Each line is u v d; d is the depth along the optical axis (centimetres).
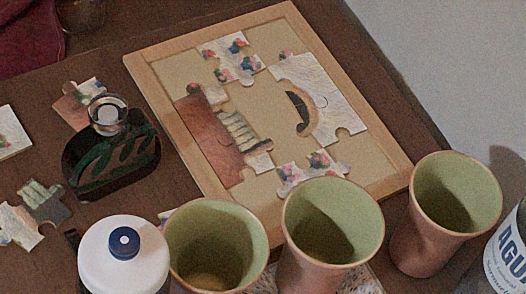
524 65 80.4
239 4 113.3
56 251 80.7
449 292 85.0
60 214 82.2
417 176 77.5
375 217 73.9
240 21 97.3
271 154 89.5
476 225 78.1
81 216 83.0
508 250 70.4
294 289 78.4
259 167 87.9
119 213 83.8
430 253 79.9
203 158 87.4
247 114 91.6
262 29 97.9
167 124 88.8
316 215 77.4
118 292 60.8
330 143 90.7
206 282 80.5
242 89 93.1
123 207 84.2
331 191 75.5
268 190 87.2
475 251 87.9
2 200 82.5
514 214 69.9
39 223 81.3
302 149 90.4
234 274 77.1
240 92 92.9
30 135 86.7
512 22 79.7
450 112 94.4
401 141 93.4
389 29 99.2
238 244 73.9
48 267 79.8
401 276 85.1
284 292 80.3
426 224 75.0
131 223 63.5
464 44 87.7
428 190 81.0
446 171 79.6
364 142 92.1
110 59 93.0
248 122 91.1
